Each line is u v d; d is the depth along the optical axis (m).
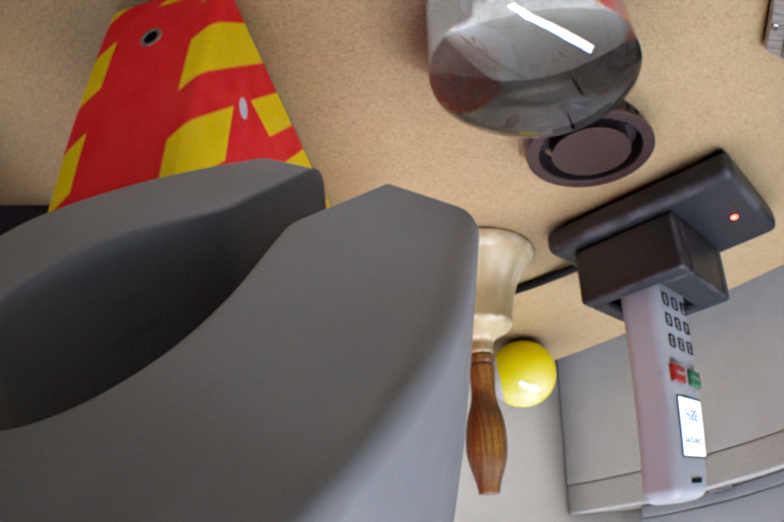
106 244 0.080
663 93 0.278
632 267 0.347
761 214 0.342
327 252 0.080
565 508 0.674
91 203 0.090
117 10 0.227
